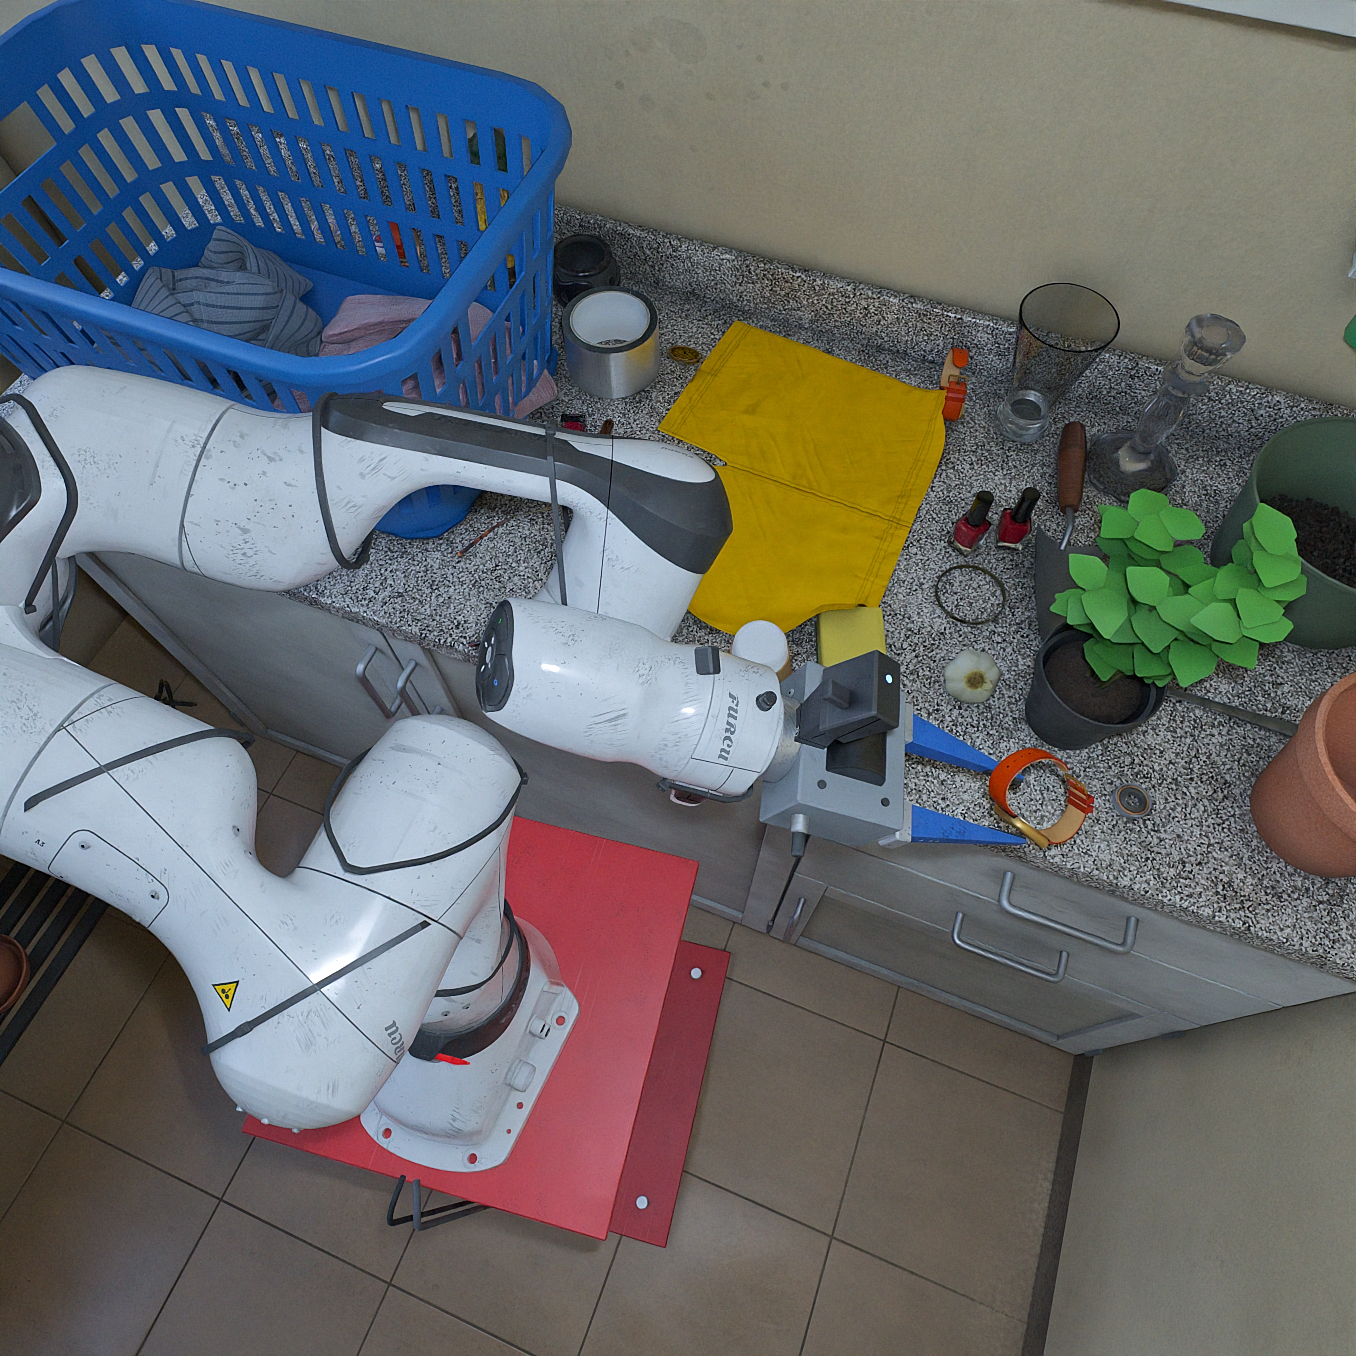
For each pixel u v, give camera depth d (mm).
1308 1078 897
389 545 920
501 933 649
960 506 941
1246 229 809
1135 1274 1085
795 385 1016
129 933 1590
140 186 1019
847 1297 1343
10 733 466
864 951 1382
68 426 499
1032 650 862
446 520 922
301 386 704
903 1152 1430
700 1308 1337
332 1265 1363
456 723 576
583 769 1138
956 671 815
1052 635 772
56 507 500
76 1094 1472
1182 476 958
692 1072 1473
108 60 936
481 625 876
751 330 1056
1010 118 804
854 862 1030
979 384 1019
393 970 507
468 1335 1323
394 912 512
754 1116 1454
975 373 1025
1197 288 869
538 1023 777
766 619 874
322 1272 1359
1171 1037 1125
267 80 920
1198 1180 1023
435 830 534
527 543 921
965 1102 1462
